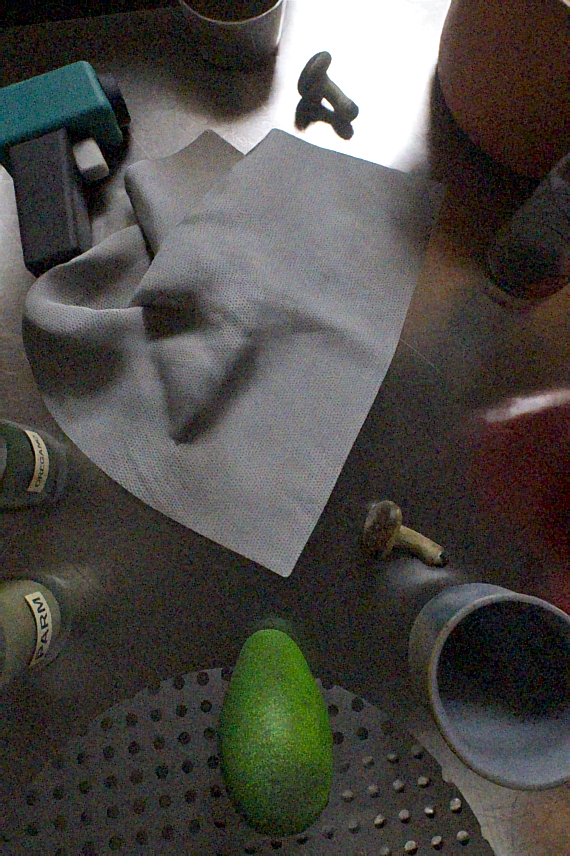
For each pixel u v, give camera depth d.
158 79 0.399
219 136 0.385
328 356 0.343
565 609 0.306
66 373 0.325
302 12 0.413
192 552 0.316
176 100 0.394
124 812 0.281
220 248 0.332
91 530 0.319
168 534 0.318
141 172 0.349
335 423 0.332
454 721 0.264
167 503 0.321
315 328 0.344
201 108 0.393
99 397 0.335
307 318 0.342
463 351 0.345
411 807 0.281
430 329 0.349
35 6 0.455
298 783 0.218
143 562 0.314
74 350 0.315
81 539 0.318
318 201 0.369
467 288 0.355
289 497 0.320
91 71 0.352
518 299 0.353
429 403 0.336
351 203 0.370
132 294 0.354
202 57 0.404
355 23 0.410
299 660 0.271
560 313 0.351
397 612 0.306
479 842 0.277
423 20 0.410
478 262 0.360
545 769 0.225
